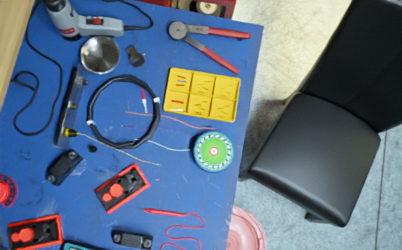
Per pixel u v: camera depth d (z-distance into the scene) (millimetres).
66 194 1063
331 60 1401
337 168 1554
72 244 999
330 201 1535
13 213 1052
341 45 1333
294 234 1934
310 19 2177
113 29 1109
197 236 1042
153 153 1088
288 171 1555
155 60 1146
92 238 1040
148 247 995
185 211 1055
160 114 1112
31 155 1085
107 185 1036
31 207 1056
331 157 1560
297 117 1600
